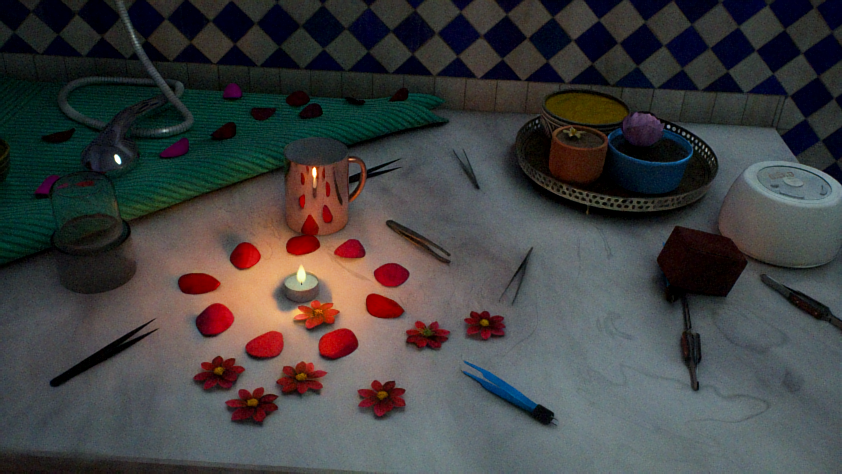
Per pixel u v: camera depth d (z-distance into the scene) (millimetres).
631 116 1140
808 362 876
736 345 895
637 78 1341
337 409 791
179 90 1306
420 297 944
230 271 971
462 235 1057
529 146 1232
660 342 894
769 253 1014
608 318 925
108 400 788
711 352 883
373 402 791
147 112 1182
